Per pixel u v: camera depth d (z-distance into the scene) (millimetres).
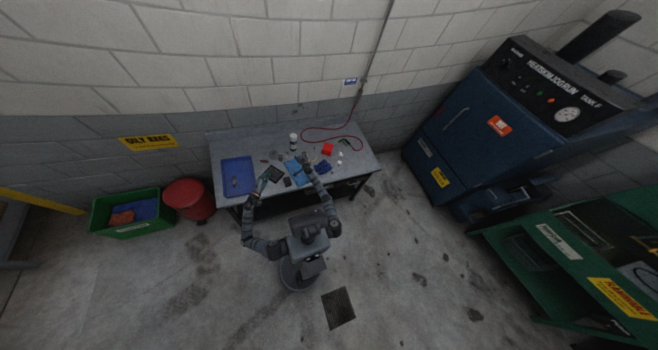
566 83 1635
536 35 2197
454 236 2766
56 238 2145
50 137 1503
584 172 2391
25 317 1894
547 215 2025
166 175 2104
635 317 1835
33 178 1749
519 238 2650
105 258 2101
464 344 2204
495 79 1968
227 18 1178
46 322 1886
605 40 1981
